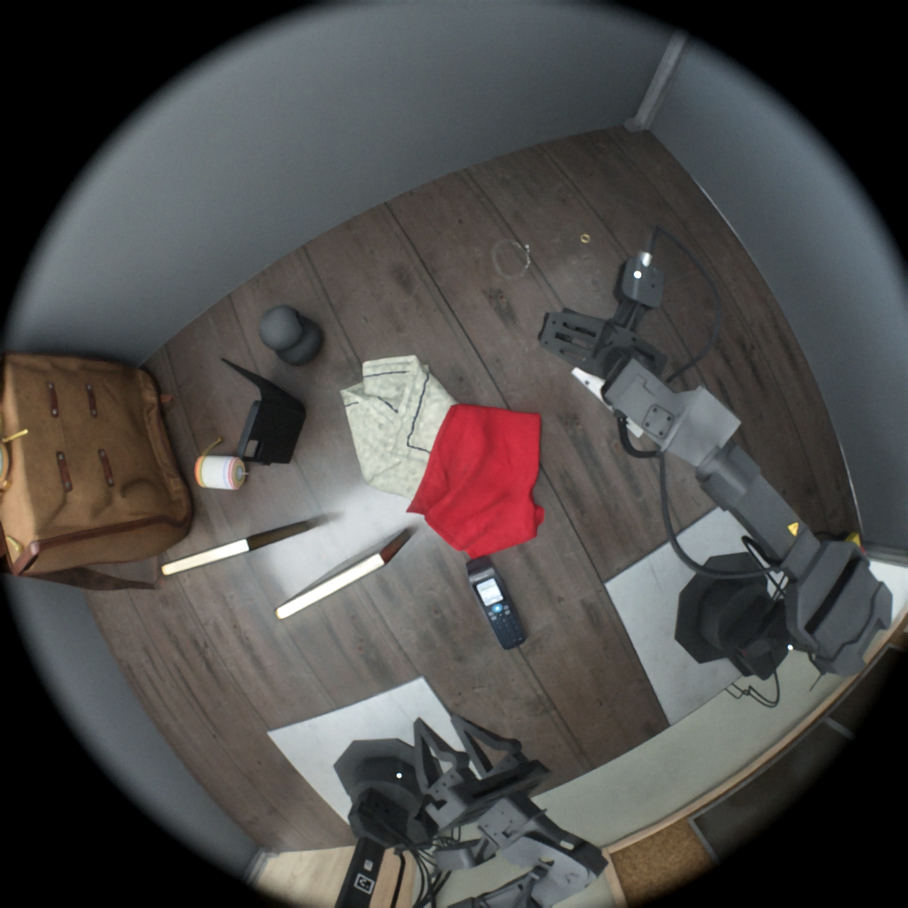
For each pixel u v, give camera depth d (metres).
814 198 0.429
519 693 0.653
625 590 0.648
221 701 0.652
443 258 0.680
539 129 0.640
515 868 0.536
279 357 0.640
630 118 0.665
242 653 0.656
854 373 0.548
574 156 0.688
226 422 0.671
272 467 0.668
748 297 0.677
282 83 0.321
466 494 0.648
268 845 0.635
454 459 0.635
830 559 0.268
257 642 0.657
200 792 0.625
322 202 0.599
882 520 0.579
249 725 0.650
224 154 0.382
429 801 0.624
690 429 0.328
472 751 0.365
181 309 0.627
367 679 0.655
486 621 0.658
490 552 0.654
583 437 0.668
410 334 0.675
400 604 0.660
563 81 0.508
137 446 0.552
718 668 0.640
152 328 0.612
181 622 0.658
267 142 0.407
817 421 0.667
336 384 0.672
